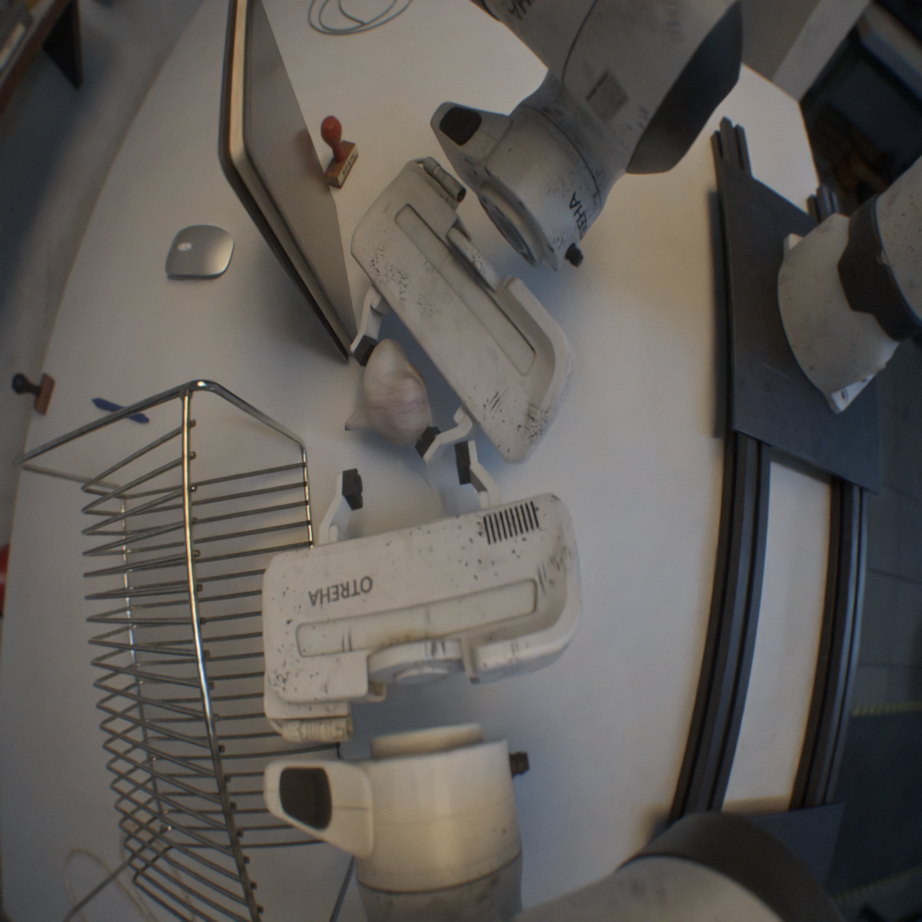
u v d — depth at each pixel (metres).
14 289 0.436
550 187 0.208
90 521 0.353
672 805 0.309
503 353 0.240
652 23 0.112
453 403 0.370
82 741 0.310
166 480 0.360
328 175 0.391
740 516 0.317
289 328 0.383
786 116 0.446
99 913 0.270
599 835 0.309
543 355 0.229
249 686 0.331
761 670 0.328
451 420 0.368
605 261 0.393
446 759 0.142
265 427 0.368
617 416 0.368
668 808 0.310
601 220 0.400
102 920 0.268
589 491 0.358
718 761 0.286
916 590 1.046
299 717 0.187
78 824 0.290
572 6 0.125
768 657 0.330
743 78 0.455
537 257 0.242
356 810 0.136
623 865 0.110
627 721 0.326
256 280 0.392
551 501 0.215
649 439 0.365
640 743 0.322
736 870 0.074
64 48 0.365
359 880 0.130
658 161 0.168
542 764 0.322
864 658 1.019
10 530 0.483
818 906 0.055
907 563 1.068
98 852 0.286
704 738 0.294
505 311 0.239
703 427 0.366
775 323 0.336
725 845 0.084
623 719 0.327
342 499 0.242
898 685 0.987
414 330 0.261
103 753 0.310
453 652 0.180
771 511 0.353
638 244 0.397
